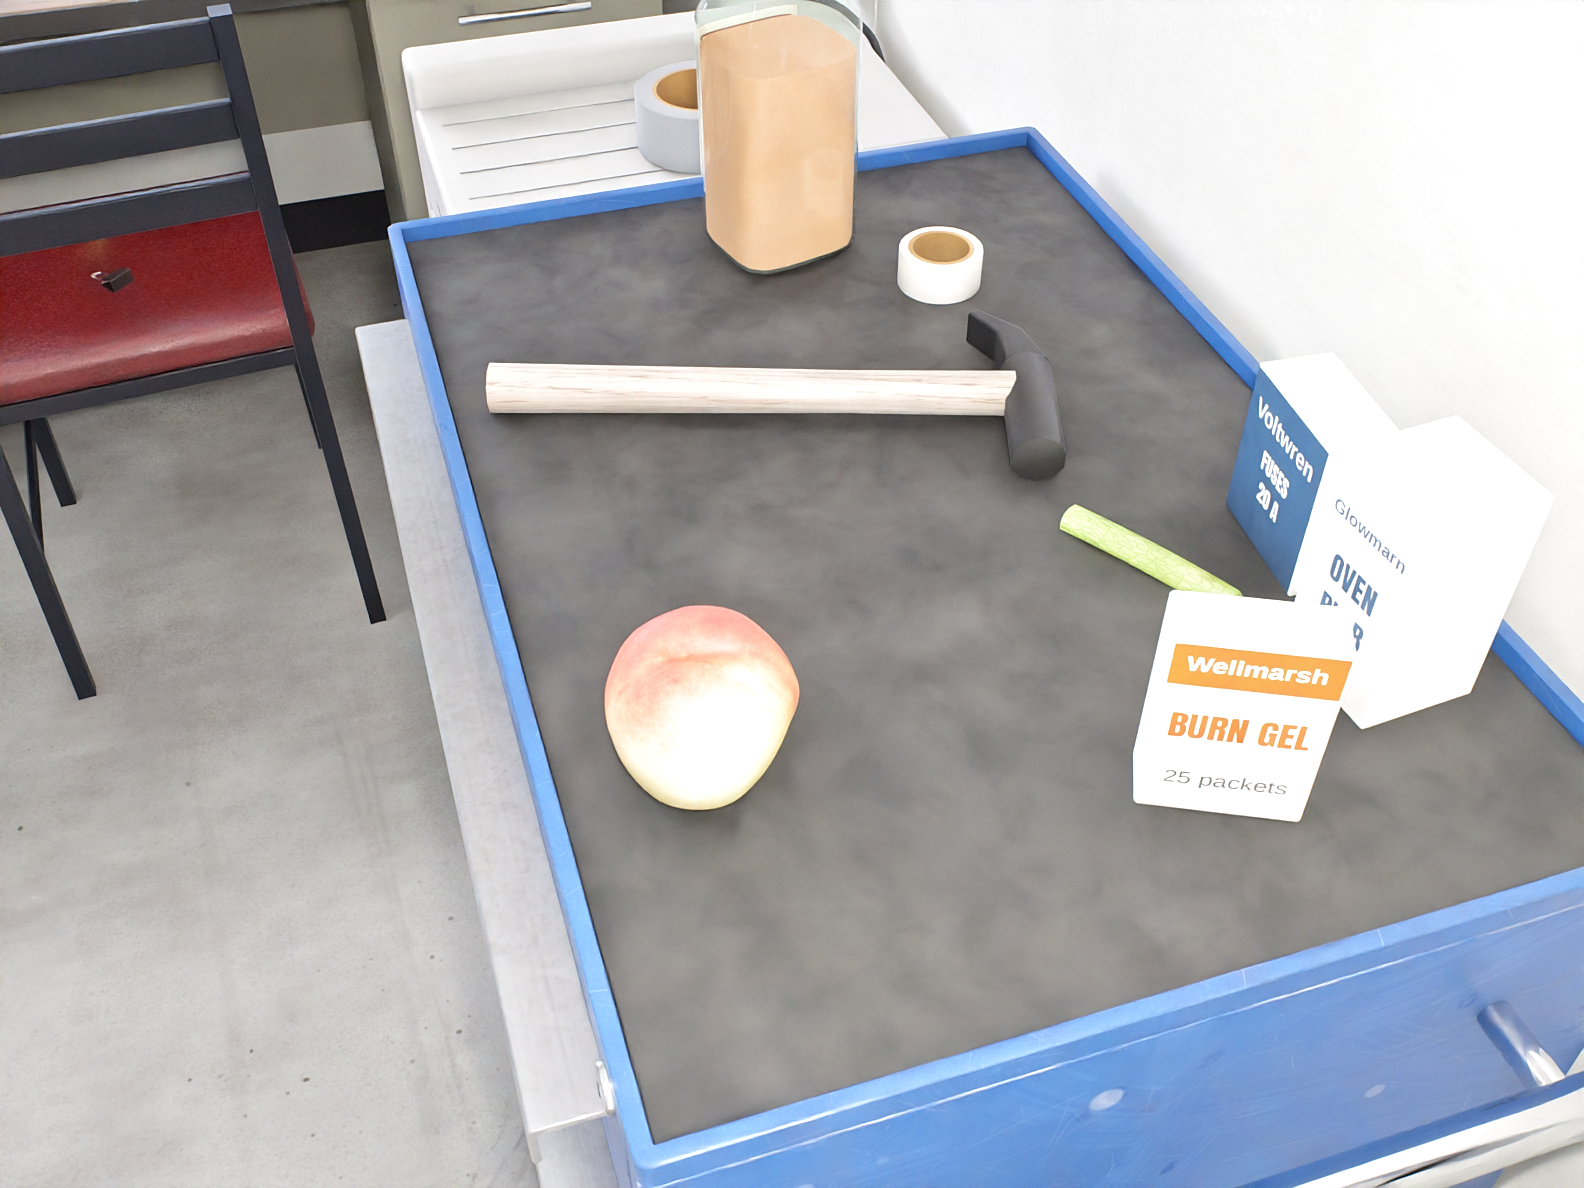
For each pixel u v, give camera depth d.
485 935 0.658
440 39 1.989
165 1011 1.686
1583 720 0.692
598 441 0.856
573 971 0.644
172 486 2.348
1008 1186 0.643
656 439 0.857
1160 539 0.796
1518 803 0.669
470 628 0.793
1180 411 0.877
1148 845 0.652
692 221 1.032
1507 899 0.620
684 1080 0.573
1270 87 0.880
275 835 1.862
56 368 1.775
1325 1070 0.667
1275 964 0.598
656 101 1.263
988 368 0.908
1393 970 0.622
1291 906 0.630
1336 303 0.864
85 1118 1.594
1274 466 0.757
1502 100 0.711
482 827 0.699
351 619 2.136
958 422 0.869
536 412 0.865
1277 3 0.858
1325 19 0.821
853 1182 0.595
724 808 0.667
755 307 0.955
